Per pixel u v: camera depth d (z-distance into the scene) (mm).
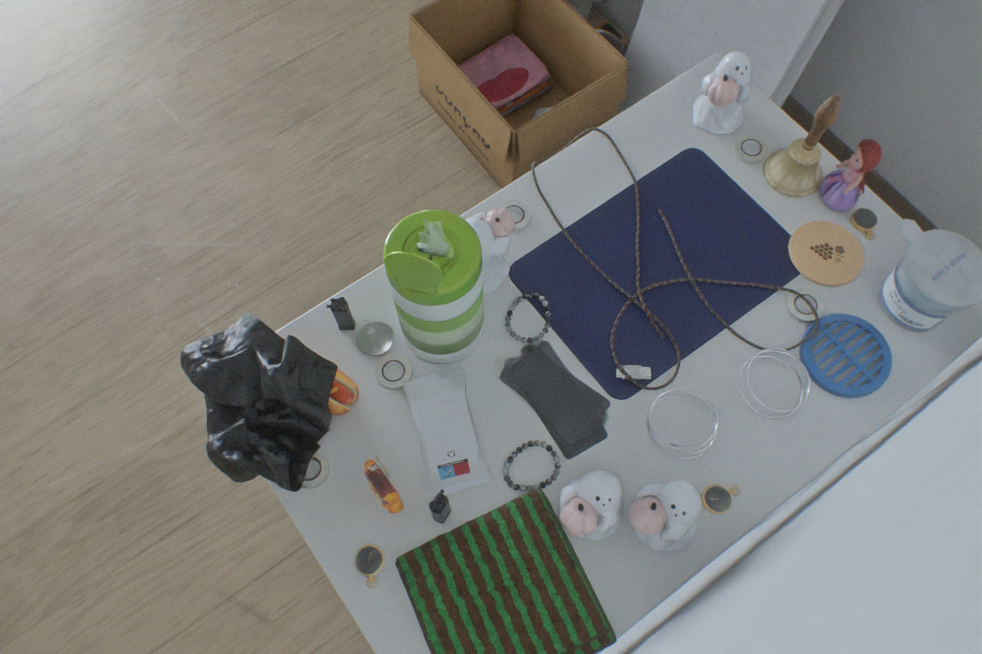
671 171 1145
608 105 1883
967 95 1582
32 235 1998
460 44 2086
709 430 994
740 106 1143
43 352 1869
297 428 991
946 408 776
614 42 2169
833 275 1067
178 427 1789
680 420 1000
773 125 1176
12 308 1918
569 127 1854
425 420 991
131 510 1717
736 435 991
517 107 2099
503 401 1015
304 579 1652
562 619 895
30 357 1865
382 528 955
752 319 1053
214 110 2140
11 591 1653
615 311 1059
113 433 1787
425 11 1915
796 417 999
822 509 788
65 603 1642
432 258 874
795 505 1150
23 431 1793
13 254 1978
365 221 1992
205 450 1766
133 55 2225
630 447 988
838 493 819
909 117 1742
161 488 1735
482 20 2065
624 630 905
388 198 2018
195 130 2115
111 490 1735
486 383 1025
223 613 1629
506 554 924
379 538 951
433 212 890
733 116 1151
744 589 650
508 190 1142
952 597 226
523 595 906
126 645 1607
